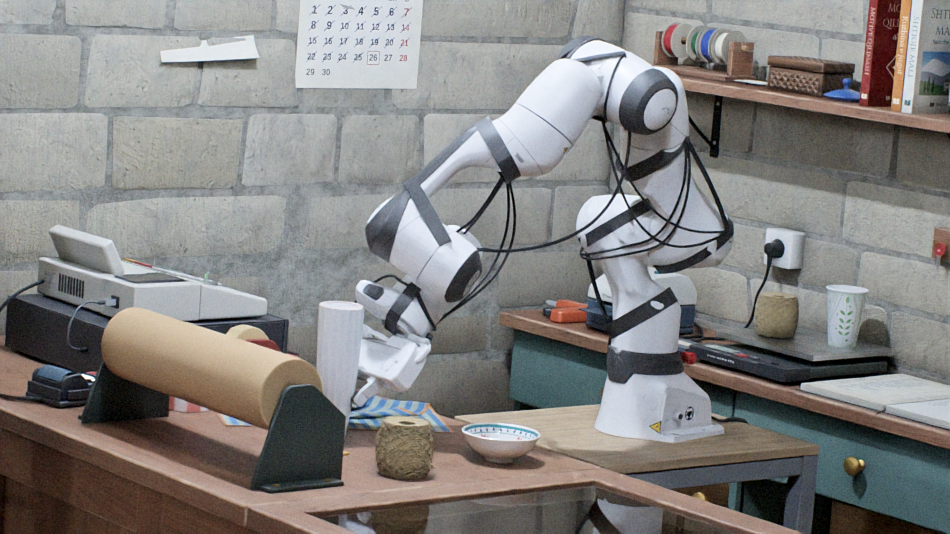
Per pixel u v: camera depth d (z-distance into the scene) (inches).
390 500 151.60
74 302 182.93
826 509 212.16
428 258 163.28
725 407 204.95
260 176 208.18
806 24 213.19
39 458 165.72
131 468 156.57
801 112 213.82
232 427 167.24
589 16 226.68
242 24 204.87
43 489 165.49
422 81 216.63
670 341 176.91
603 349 213.40
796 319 207.22
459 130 219.80
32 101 194.52
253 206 208.24
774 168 216.30
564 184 228.03
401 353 163.86
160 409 168.32
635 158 172.06
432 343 221.61
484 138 164.11
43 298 185.52
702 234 174.59
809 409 196.72
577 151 228.21
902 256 206.45
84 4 195.94
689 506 155.78
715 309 221.92
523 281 226.80
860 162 209.26
